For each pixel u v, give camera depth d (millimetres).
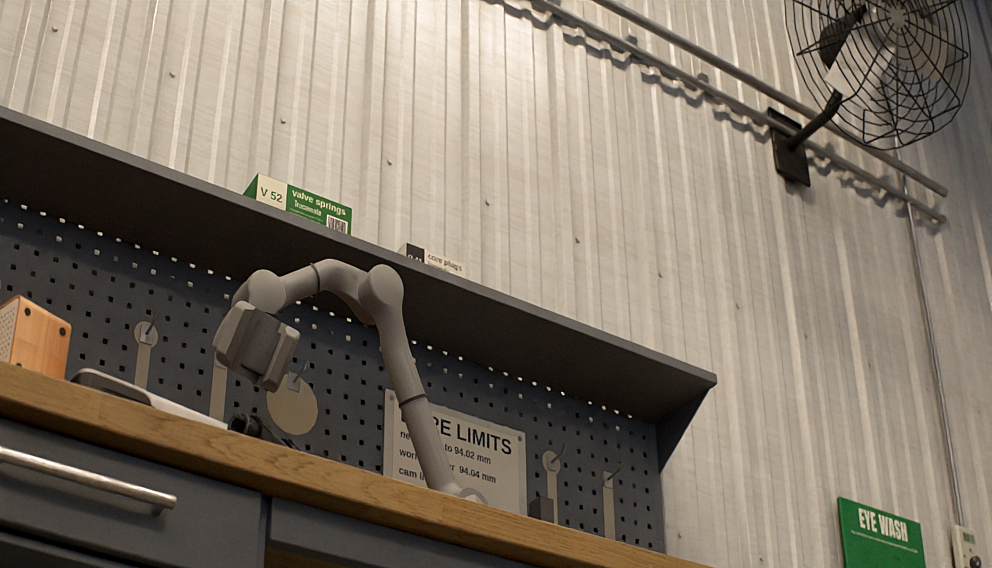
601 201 3244
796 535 3175
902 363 3731
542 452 2756
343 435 2558
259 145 2686
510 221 3039
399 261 2454
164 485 1490
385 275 2109
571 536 1754
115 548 1426
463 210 2960
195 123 2641
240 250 2410
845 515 3271
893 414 3610
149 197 2275
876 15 3477
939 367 3766
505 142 3121
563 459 2781
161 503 1440
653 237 3271
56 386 1421
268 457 1541
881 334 3723
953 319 3970
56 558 1410
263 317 1784
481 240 2963
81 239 2332
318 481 1568
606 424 2890
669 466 2997
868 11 3409
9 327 1471
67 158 2181
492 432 2694
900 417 3624
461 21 3208
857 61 3458
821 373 3476
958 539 3494
